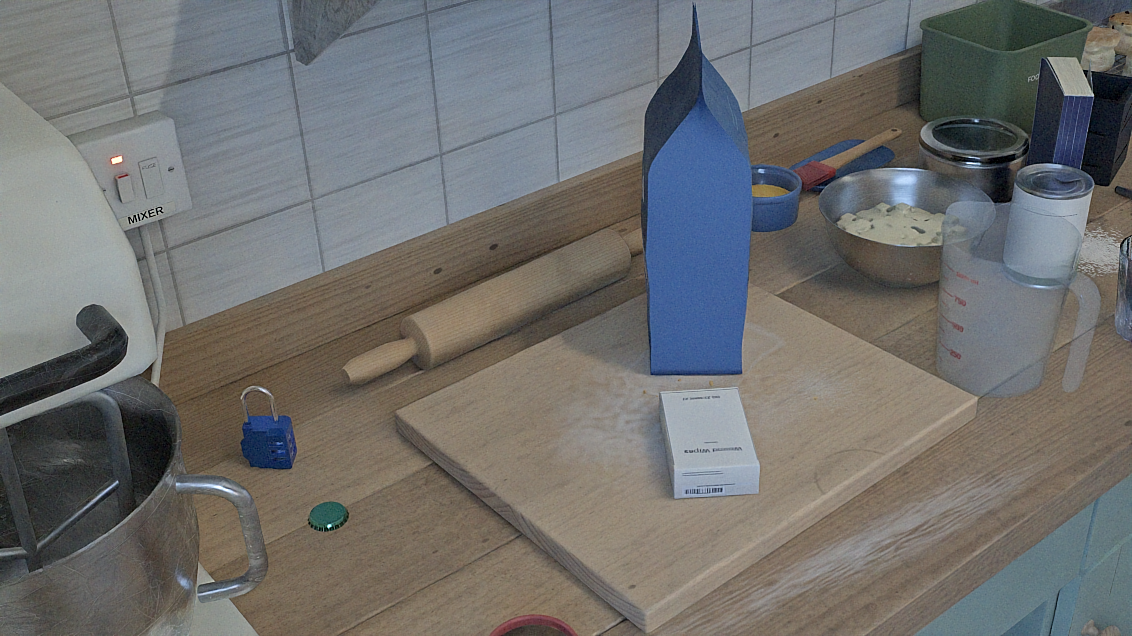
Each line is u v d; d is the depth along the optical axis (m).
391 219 1.321
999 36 1.750
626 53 1.433
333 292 1.286
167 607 0.768
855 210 1.417
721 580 0.983
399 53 1.247
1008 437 1.130
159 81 1.107
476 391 1.183
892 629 0.967
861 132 1.693
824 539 1.028
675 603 0.954
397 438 1.167
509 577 1.007
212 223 1.193
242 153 1.184
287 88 1.186
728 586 0.988
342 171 1.260
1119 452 1.110
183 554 0.780
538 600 0.984
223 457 1.154
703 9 1.481
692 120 1.062
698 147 1.072
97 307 0.621
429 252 1.343
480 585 1.000
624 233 1.482
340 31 1.088
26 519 0.786
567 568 1.006
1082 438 1.124
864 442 1.094
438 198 1.348
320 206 1.260
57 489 0.897
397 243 1.338
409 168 1.309
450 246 1.358
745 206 1.091
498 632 0.905
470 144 1.346
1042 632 1.325
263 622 0.976
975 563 1.013
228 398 1.232
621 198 1.491
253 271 1.242
